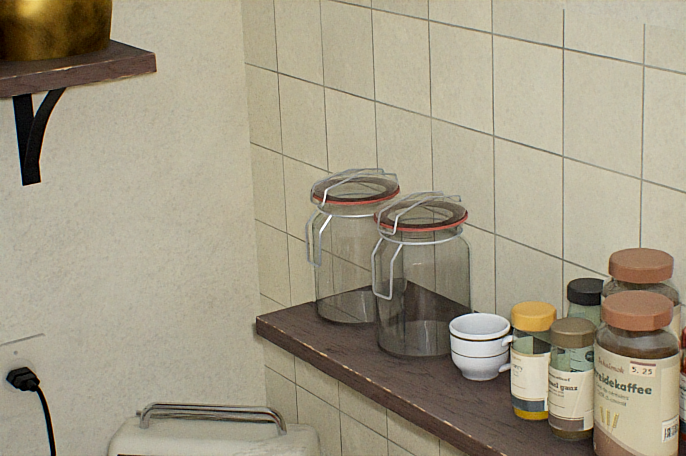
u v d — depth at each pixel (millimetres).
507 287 1596
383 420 1867
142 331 1983
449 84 1607
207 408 1847
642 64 1357
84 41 1681
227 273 2037
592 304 1400
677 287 1380
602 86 1408
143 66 1669
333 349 1561
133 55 1664
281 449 1811
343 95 1788
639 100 1370
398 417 1836
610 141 1414
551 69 1463
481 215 1608
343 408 1945
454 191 1640
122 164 1908
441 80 1618
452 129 1619
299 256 1958
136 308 1970
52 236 1877
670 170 1356
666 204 1369
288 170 1935
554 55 1455
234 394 2091
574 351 1419
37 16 1643
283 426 1836
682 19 1305
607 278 1458
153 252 1964
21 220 1848
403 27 1656
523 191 1539
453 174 1635
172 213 1966
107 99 1875
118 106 1885
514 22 1495
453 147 1625
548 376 1334
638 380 1226
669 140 1349
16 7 1637
